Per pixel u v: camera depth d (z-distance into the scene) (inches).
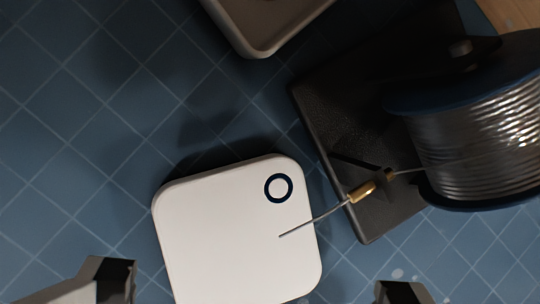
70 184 7.94
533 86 6.72
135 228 8.34
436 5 8.91
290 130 8.89
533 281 11.11
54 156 7.80
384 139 8.98
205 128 8.44
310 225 8.82
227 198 8.28
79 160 7.92
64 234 8.02
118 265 6.32
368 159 8.95
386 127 8.96
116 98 7.95
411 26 8.81
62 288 5.68
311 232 8.84
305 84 8.39
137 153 8.17
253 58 8.03
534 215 10.84
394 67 8.52
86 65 7.75
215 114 8.46
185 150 8.40
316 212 9.29
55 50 7.59
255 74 8.56
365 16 8.98
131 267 6.37
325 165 8.79
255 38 8.34
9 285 7.89
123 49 7.87
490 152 6.82
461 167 7.29
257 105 8.65
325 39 8.82
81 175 7.97
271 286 8.76
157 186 8.35
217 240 8.32
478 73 7.22
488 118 6.81
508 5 9.94
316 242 8.91
